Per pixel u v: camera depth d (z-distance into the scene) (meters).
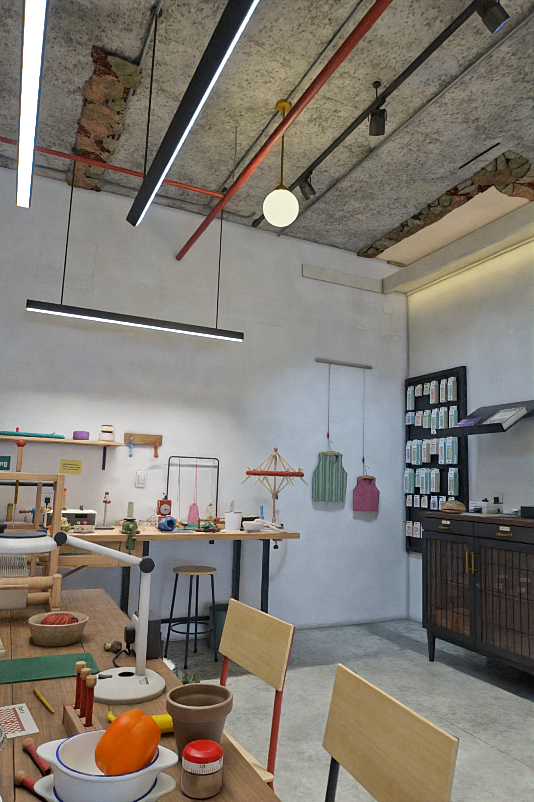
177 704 0.898
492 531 3.403
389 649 4.077
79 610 1.912
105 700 1.128
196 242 4.577
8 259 3.933
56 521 1.890
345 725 1.099
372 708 1.039
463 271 4.806
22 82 1.397
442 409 4.777
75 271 4.124
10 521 3.673
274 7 2.566
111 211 4.298
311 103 3.218
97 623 1.750
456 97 3.123
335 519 4.836
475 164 3.768
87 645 1.518
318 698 3.099
